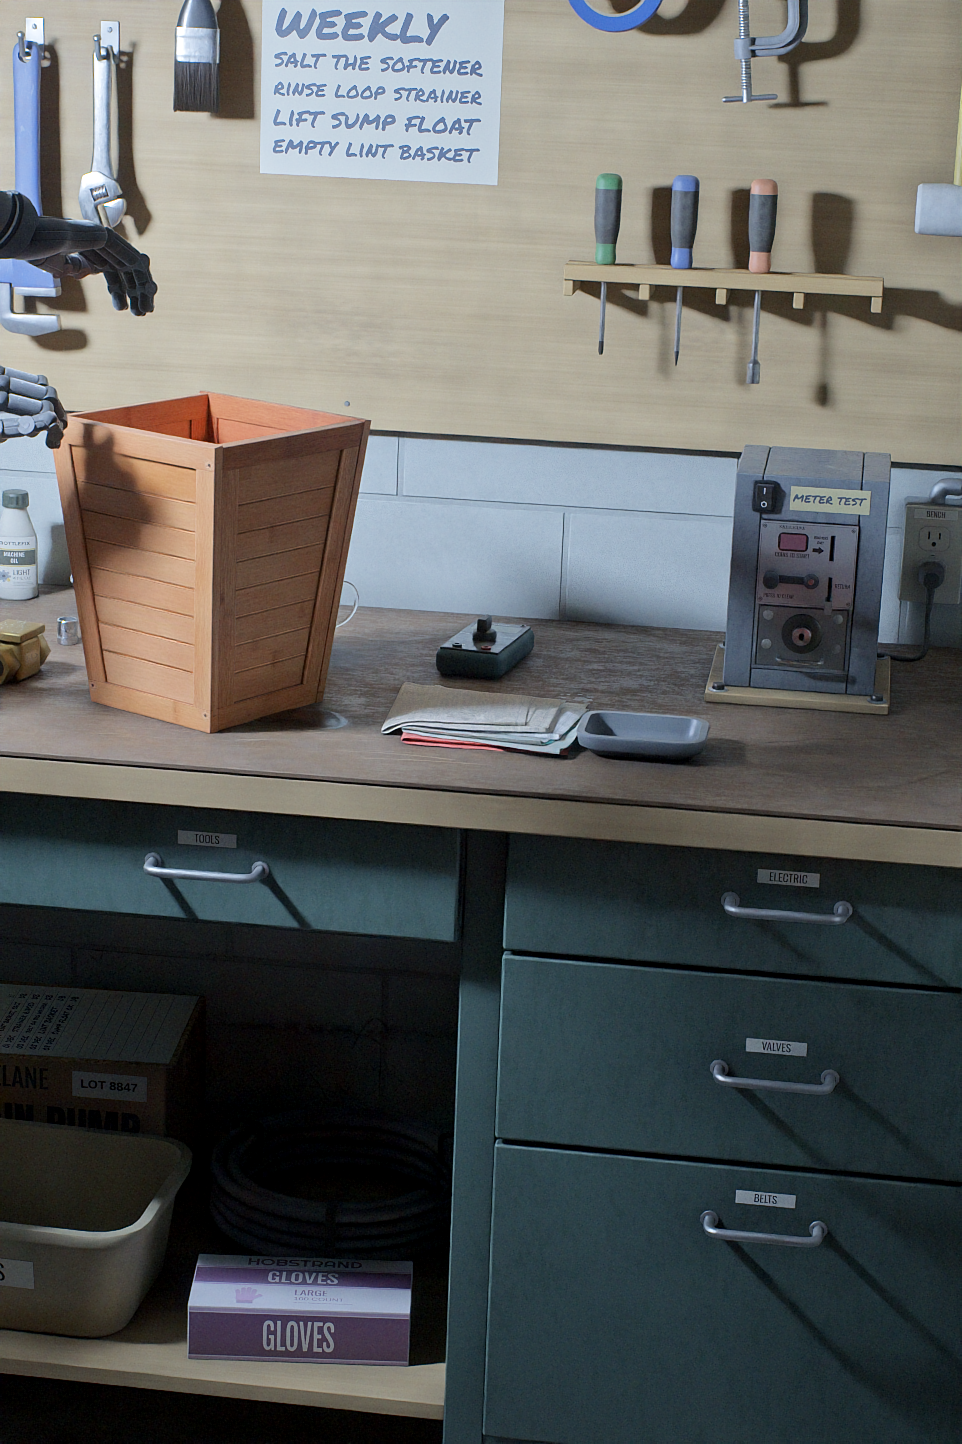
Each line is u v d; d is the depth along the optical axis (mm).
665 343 3310
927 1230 2855
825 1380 2916
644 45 3222
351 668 3183
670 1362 2936
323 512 2962
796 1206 2868
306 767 2815
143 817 2855
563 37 3232
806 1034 2816
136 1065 3344
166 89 3313
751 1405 2936
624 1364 2944
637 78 3233
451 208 3303
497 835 2824
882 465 3127
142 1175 3302
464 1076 2900
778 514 3062
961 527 3289
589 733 2878
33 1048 3373
